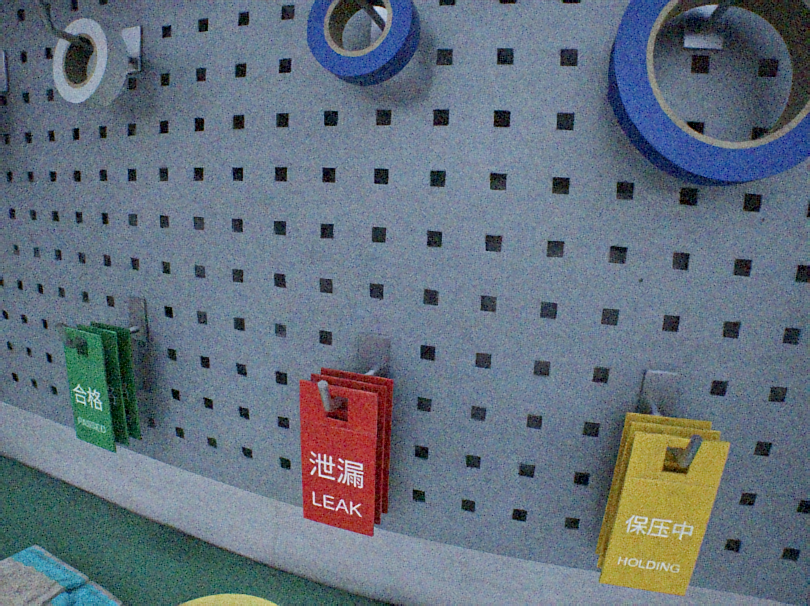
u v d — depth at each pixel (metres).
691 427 0.239
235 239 0.340
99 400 0.331
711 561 0.280
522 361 0.295
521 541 0.318
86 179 0.377
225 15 0.310
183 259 0.358
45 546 0.421
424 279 0.304
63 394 0.441
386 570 0.404
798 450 0.253
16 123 0.394
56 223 0.398
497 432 0.308
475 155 0.280
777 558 0.267
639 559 0.231
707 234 0.250
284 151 0.316
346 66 0.240
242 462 0.378
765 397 0.254
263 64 0.309
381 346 0.317
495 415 0.306
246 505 0.438
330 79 0.297
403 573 0.399
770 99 0.227
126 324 0.391
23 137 0.394
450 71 0.275
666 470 0.233
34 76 0.377
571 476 0.299
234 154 0.327
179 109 0.335
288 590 0.411
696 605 0.326
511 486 0.312
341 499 0.278
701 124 0.272
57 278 0.411
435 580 0.391
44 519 0.458
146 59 0.337
